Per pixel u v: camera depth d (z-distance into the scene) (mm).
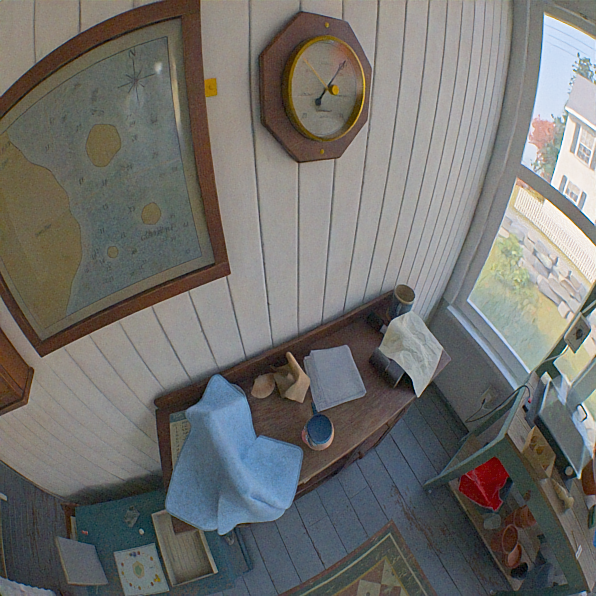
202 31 207
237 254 452
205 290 457
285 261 526
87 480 571
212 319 507
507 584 455
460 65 415
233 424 508
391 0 266
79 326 304
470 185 776
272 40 249
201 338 519
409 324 773
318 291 642
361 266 680
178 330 471
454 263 1114
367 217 579
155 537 554
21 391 210
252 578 768
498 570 559
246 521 437
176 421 528
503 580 491
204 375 594
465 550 743
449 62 399
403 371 608
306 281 596
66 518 448
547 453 419
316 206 485
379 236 646
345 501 1070
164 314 431
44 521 484
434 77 414
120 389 460
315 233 525
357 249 628
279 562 842
